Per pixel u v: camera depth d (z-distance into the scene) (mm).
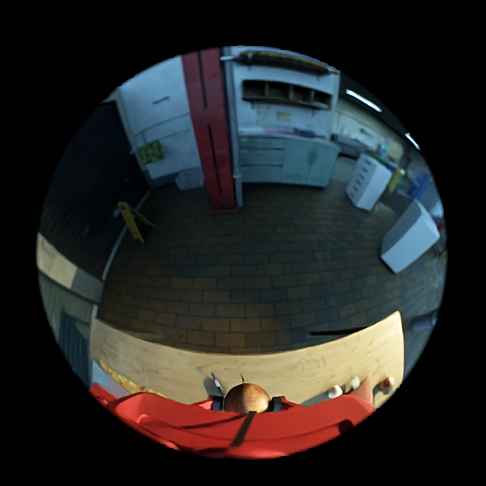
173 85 762
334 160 1418
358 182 1550
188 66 282
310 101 924
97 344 223
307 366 224
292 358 241
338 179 2270
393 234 1032
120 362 211
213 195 1490
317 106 942
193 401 183
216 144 978
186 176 2279
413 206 648
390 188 2165
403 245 805
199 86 478
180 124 1397
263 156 1529
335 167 2697
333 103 924
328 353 233
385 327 225
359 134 2876
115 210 1425
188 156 1937
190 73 349
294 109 1211
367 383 135
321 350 241
